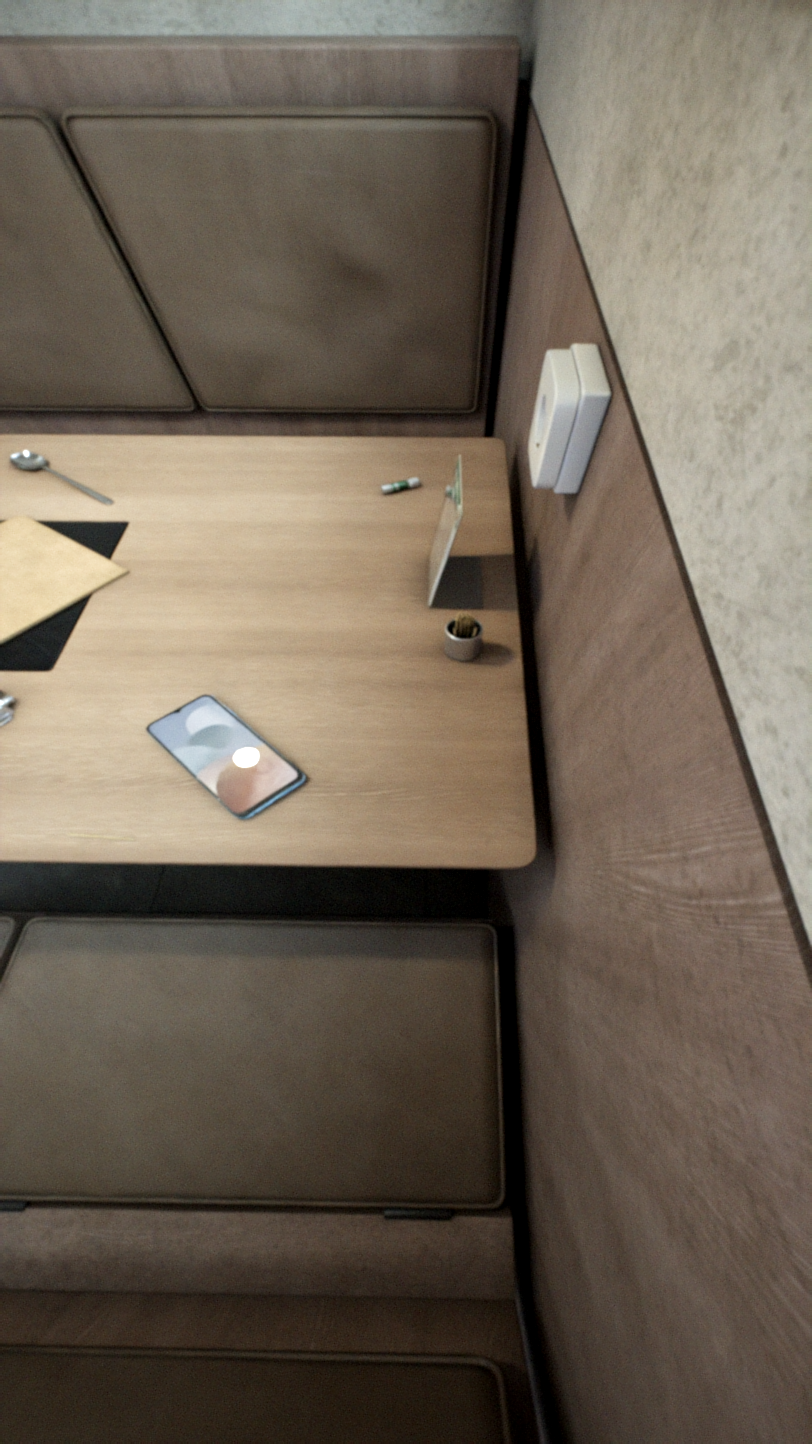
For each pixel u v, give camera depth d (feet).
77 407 3.513
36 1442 1.010
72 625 1.746
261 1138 1.721
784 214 0.483
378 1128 1.733
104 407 3.509
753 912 0.508
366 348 3.090
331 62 2.085
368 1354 1.256
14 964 2.024
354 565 1.899
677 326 0.708
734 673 0.551
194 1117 1.757
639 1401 0.763
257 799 1.383
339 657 1.672
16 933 2.103
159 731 1.494
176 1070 1.832
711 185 0.622
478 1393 1.159
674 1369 0.655
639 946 0.799
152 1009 1.935
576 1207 1.126
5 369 3.227
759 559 0.510
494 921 2.226
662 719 0.731
